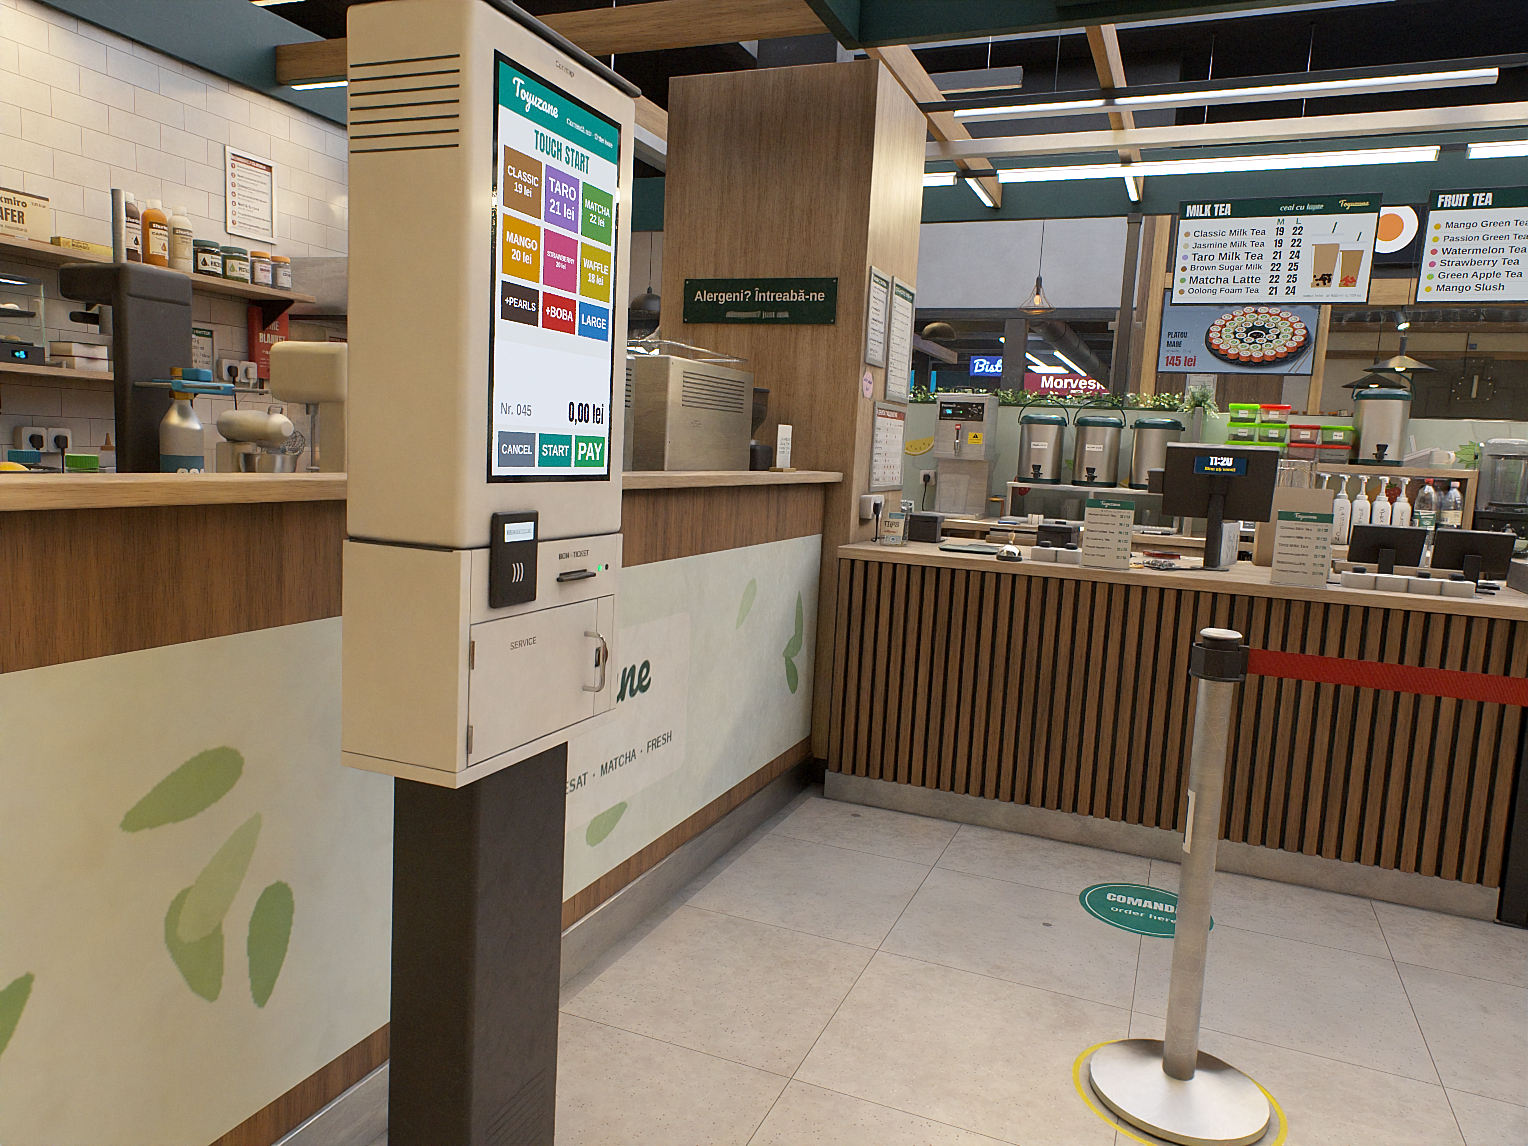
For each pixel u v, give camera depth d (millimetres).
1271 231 5355
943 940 2719
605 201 1472
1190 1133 1958
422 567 1278
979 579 3488
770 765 3537
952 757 3581
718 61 8921
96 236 3797
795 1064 2142
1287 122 4205
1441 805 3048
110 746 1344
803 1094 2045
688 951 2588
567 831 2376
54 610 1264
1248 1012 2449
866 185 3654
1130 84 8316
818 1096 2042
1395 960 2757
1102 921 2884
